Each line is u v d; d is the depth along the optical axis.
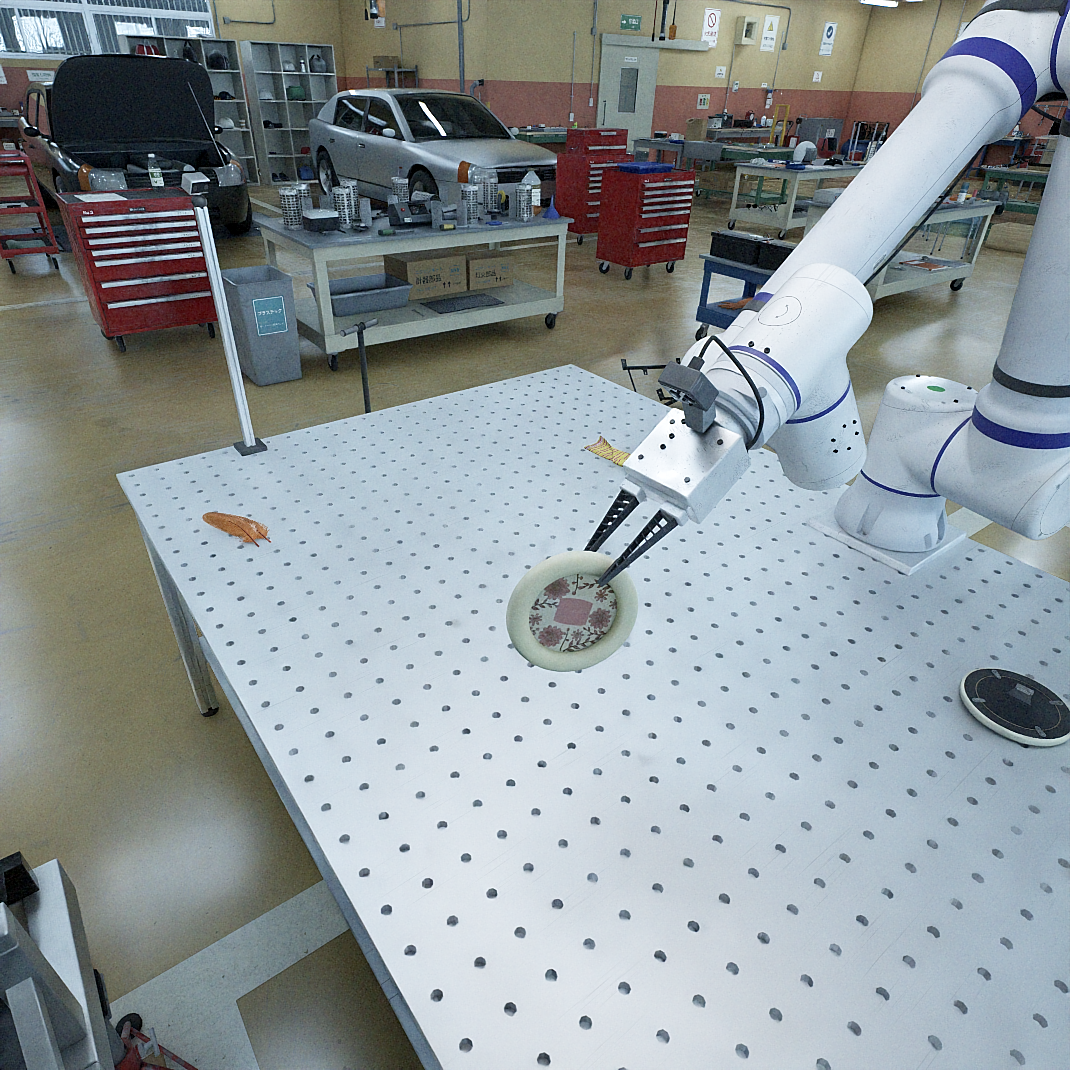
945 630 1.147
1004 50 0.831
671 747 0.930
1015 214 10.400
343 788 0.864
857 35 15.890
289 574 1.234
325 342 3.973
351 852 0.793
